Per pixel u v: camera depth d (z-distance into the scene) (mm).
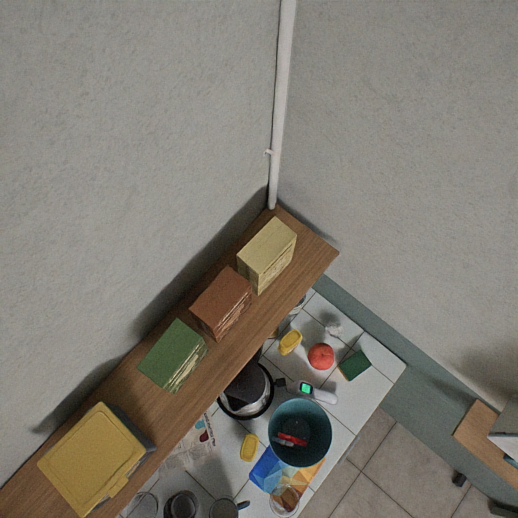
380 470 2198
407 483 2182
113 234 700
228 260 1177
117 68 490
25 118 438
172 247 912
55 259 623
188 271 1078
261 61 722
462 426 1337
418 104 685
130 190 660
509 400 1180
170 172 717
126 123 558
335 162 946
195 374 1086
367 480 2183
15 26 375
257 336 1116
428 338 1285
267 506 1405
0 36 371
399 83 680
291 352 1549
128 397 1068
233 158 871
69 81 451
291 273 1168
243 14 607
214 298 969
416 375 1581
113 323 922
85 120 501
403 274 1106
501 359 1093
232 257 1180
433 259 968
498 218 749
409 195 861
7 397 769
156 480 1424
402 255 1042
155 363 926
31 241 559
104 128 533
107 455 910
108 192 620
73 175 543
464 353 1202
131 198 675
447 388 1473
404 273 1099
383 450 2226
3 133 430
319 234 1260
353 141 854
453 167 732
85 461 906
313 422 1459
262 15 643
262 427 1476
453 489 2177
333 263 1344
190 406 1063
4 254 537
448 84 624
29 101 430
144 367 923
